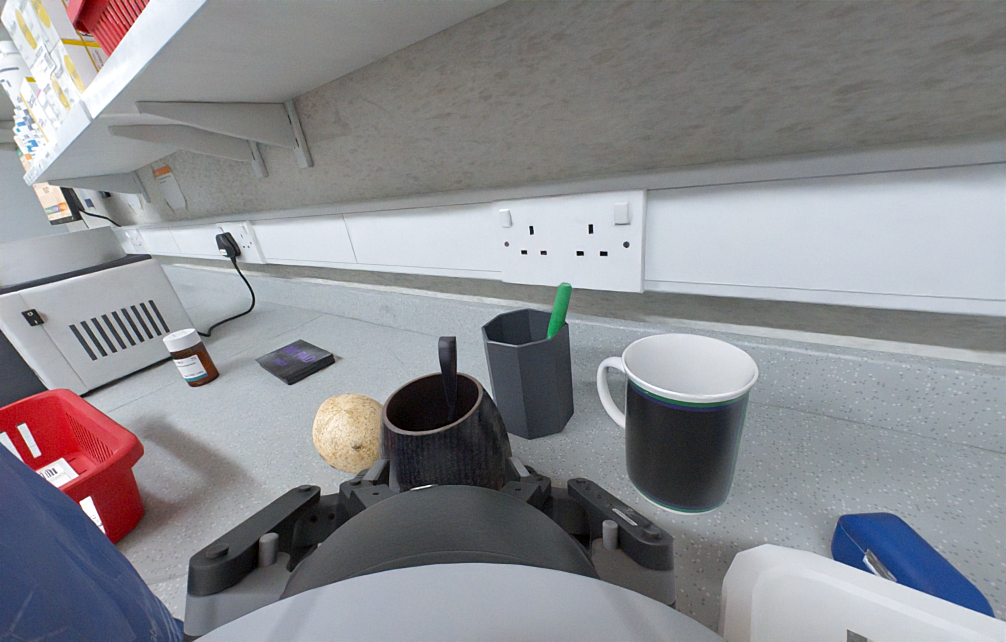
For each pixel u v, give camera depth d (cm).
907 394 27.1
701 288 29.9
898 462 26.0
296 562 12.9
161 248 114.9
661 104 30.0
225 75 39.2
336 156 55.7
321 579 5.4
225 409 46.5
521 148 38.4
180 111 46.1
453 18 33.9
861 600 13.6
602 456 30.5
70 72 48.1
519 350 29.4
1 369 55.2
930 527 21.9
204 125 48.2
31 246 50.6
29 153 92.0
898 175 21.3
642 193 28.6
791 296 26.7
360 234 53.1
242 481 34.2
